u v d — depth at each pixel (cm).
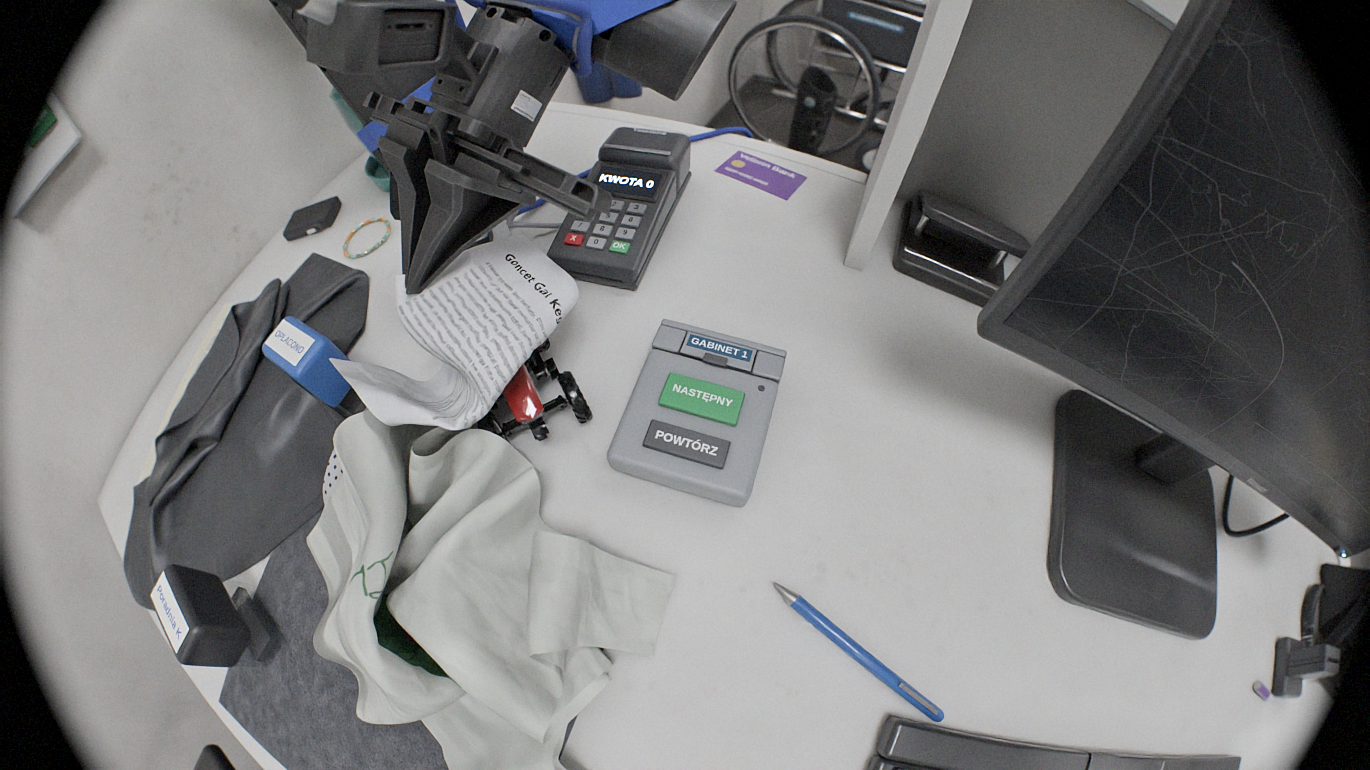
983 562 25.8
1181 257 11.1
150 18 13.0
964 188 38.6
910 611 24.5
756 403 28.1
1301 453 11.8
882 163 28.0
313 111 37.6
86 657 18.4
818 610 24.7
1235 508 26.6
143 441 26.8
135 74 15.0
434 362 31.9
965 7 16.5
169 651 32.6
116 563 25.5
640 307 34.6
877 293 36.2
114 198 18.9
